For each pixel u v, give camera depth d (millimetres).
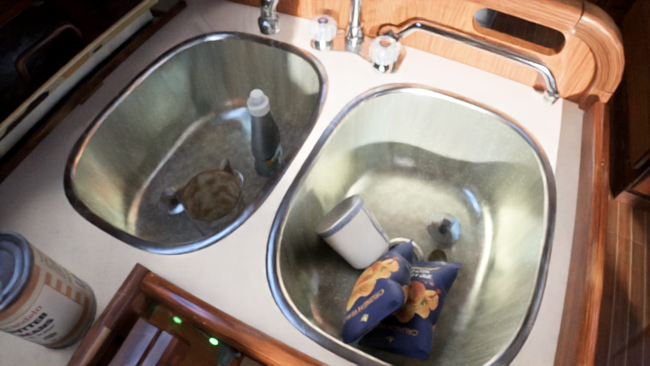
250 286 379
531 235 437
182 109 656
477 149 556
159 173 636
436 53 567
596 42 427
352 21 545
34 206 431
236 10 642
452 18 510
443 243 568
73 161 466
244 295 374
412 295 464
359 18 540
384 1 537
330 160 511
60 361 335
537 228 426
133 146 583
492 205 572
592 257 344
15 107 454
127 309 331
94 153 507
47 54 528
